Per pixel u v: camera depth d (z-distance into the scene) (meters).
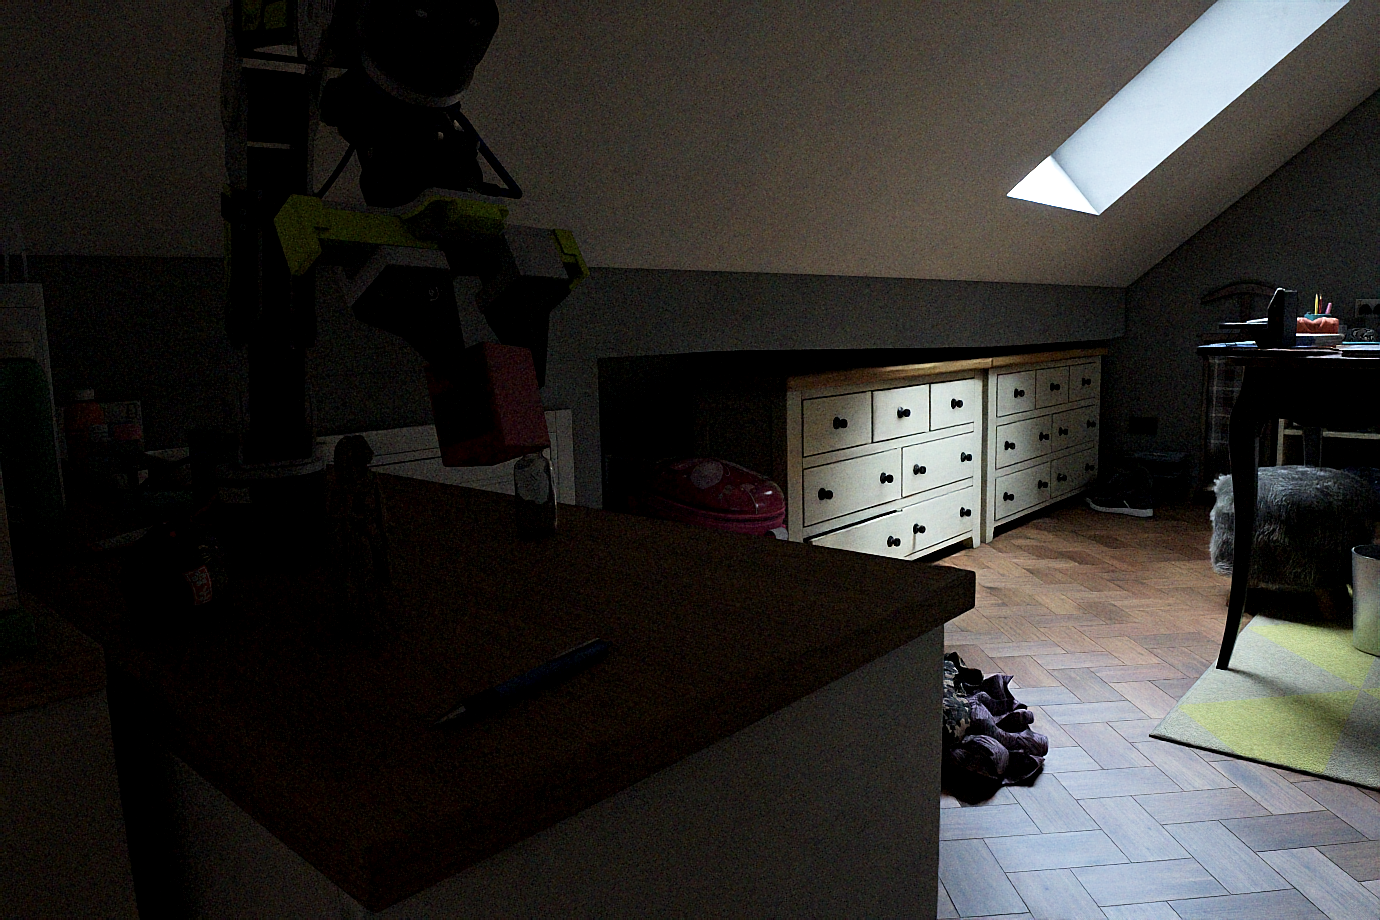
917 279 3.371
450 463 0.494
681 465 2.693
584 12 1.545
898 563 0.781
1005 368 3.967
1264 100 3.528
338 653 0.595
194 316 1.593
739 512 2.528
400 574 0.787
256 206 0.751
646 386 3.149
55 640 0.499
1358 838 1.632
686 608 0.674
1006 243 3.508
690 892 0.537
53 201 1.344
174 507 0.999
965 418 3.719
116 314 1.501
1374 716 2.114
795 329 2.856
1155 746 2.040
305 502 0.853
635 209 2.125
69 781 0.489
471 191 0.509
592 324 2.261
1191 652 2.601
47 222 1.369
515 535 0.926
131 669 0.570
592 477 2.303
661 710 0.497
